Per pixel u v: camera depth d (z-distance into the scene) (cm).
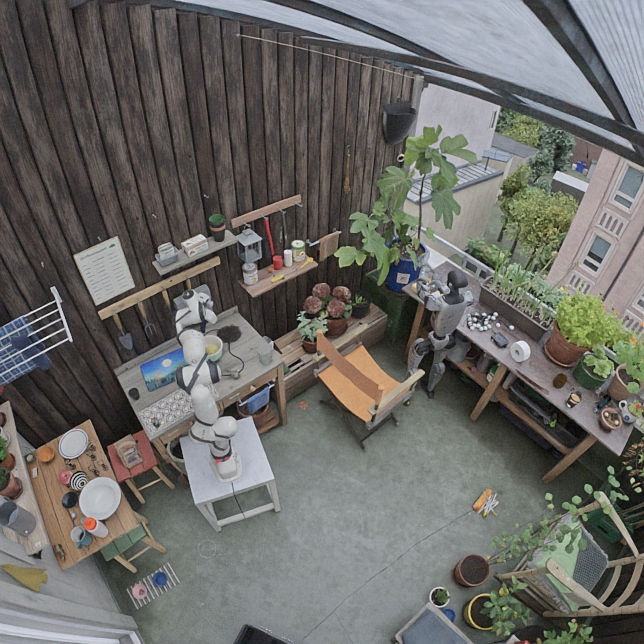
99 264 185.3
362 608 208.1
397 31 117.1
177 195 194.6
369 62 218.5
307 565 227.6
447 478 270.8
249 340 257.3
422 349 268.5
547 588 177.9
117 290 201.5
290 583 219.0
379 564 228.1
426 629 168.5
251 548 234.3
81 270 179.9
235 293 266.7
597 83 63.8
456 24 79.1
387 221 282.6
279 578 221.0
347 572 224.6
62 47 116.8
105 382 231.6
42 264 162.3
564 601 171.5
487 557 199.2
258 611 205.6
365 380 232.8
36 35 107.3
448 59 147.7
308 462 280.5
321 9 101.0
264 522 247.5
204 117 177.6
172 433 215.3
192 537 236.9
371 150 268.8
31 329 167.8
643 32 35.6
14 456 159.0
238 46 164.4
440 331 254.5
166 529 239.3
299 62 190.3
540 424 259.3
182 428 219.0
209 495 199.7
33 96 120.8
